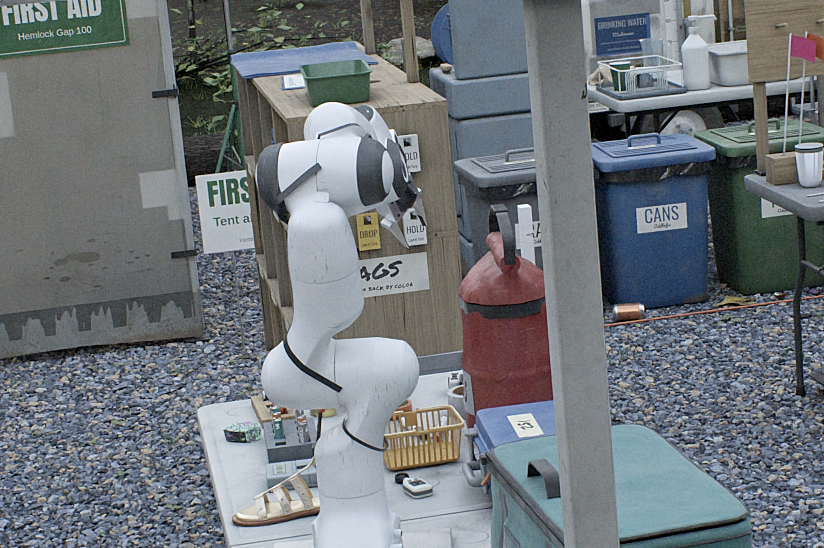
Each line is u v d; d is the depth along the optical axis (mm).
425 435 3974
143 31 7677
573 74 1275
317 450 3215
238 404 4350
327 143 3106
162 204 7824
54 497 6179
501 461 3111
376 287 5184
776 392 6616
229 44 10778
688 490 2905
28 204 7726
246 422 4096
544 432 3539
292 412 4179
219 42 14533
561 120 1280
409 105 5103
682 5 10417
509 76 8288
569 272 1301
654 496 2888
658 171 7655
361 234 5127
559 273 1300
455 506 3582
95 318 7863
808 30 6312
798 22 6301
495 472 3111
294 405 3188
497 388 3855
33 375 7687
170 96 7747
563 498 1356
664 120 10316
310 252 3054
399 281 5191
